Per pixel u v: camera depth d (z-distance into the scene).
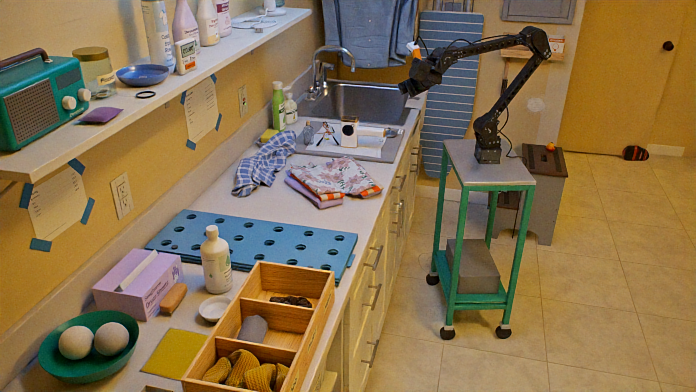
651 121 4.189
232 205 1.810
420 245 3.240
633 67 4.037
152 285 1.318
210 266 1.362
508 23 3.122
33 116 0.957
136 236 1.529
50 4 1.152
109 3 1.330
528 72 2.173
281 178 1.985
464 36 3.136
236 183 1.891
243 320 1.297
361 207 1.806
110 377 1.163
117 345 1.179
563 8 2.988
